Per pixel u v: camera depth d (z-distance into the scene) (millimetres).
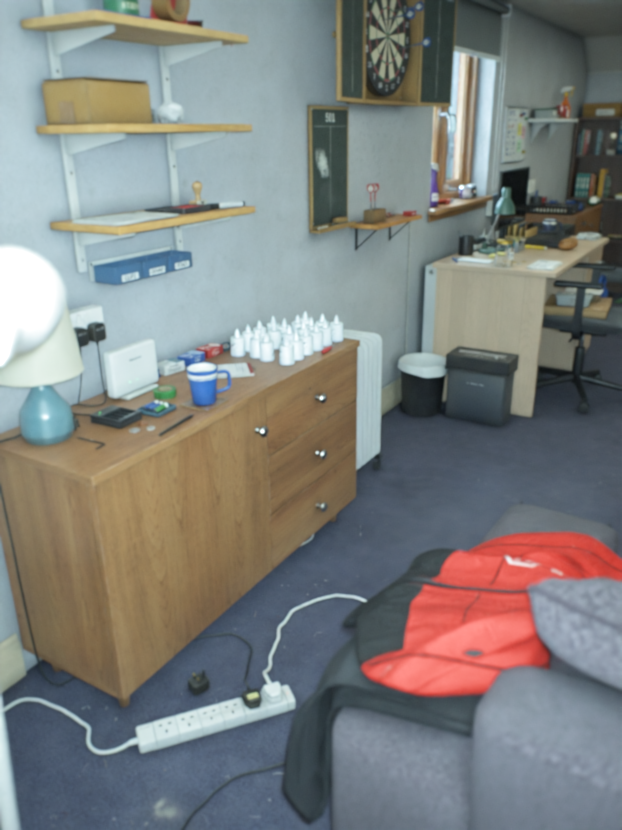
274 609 2196
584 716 926
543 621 926
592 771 859
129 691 1740
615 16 4709
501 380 3431
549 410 3713
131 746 1712
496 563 1349
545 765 890
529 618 1075
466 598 1265
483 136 4353
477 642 1066
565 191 6218
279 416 2103
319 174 2750
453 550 1410
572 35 5501
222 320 2418
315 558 2455
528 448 3276
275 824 1514
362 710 1130
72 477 1531
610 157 6002
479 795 971
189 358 2180
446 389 3825
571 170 6180
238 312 2487
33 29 1612
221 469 1900
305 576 2356
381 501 2826
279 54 2421
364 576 2352
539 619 928
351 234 3078
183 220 1819
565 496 2845
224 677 1924
